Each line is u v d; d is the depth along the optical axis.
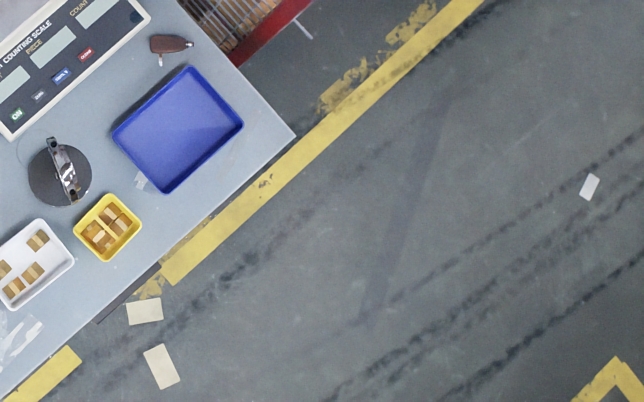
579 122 3.139
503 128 3.138
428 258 3.130
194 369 3.122
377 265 3.129
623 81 3.142
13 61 2.186
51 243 2.223
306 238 3.129
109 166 2.229
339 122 3.135
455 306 3.128
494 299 3.129
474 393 3.124
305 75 3.138
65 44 2.186
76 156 2.218
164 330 3.123
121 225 2.209
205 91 2.228
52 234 2.182
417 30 3.141
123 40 2.188
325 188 3.132
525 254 3.131
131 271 2.226
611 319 3.129
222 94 2.233
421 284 3.129
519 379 3.125
